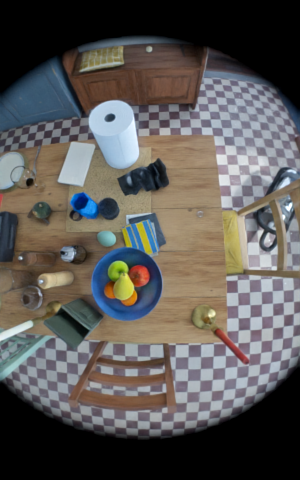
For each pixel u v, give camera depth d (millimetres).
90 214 654
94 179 738
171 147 740
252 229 1399
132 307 626
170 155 734
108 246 665
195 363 1280
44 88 1276
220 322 623
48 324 468
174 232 685
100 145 611
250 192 1445
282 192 644
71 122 1686
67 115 1667
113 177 733
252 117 1552
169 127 1591
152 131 1597
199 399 1231
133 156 692
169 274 663
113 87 1382
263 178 1455
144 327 641
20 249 723
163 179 699
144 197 710
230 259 921
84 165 735
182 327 631
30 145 1686
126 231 684
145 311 593
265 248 1203
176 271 663
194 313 628
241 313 1310
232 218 953
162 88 1395
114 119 543
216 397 1222
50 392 1315
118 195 720
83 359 1345
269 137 1508
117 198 718
